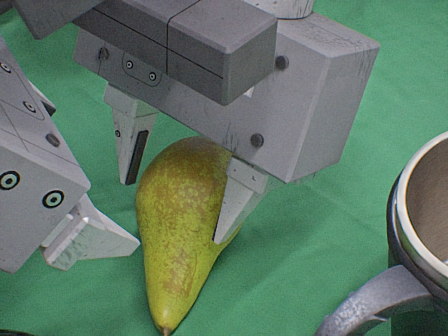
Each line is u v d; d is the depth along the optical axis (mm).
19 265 351
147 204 476
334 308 479
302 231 513
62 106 594
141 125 482
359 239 506
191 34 339
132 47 365
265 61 355
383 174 535
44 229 346
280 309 481
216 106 426
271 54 356
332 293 485
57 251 354
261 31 343
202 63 343
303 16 421
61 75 613
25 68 621
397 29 616
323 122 412
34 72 618
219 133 428
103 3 363
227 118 423
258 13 349
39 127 352
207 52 338
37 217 341
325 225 514
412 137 552
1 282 507
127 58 450
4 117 332
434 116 561
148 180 479
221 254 507
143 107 474
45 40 638
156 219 473
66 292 499
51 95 601
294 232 513
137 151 486
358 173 537
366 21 623
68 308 492
